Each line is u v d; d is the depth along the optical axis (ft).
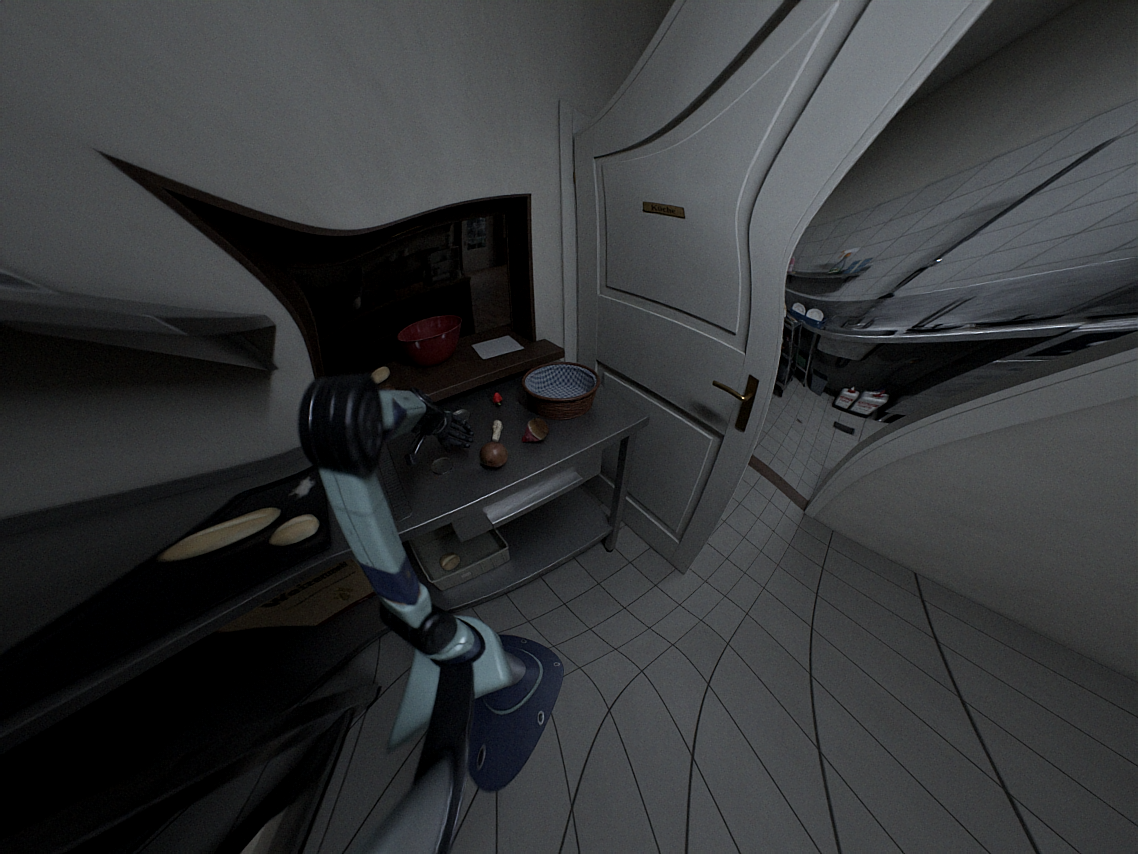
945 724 3.000
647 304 3.540
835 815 2.529
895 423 3.639
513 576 4.025
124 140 1.746
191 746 2.520
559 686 2.775
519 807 2.377
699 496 3.877
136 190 1.789
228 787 2.766
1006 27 6.567
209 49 1.754
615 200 3.066
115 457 2.231
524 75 2.399
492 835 2.339
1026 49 7.020
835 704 2.889
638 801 2.389
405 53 2.012
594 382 3.580
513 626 3.916
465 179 2.566
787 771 2.582
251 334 2.121
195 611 1.604
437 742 1.210
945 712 3.055
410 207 2.405
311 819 2.545
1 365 1.936
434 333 4.388
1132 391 2.828
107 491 2.321
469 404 3.753
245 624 2.308
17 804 2.608
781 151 1.568
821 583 3.727
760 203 1.685
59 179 1.746
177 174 1.800
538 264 3.978
